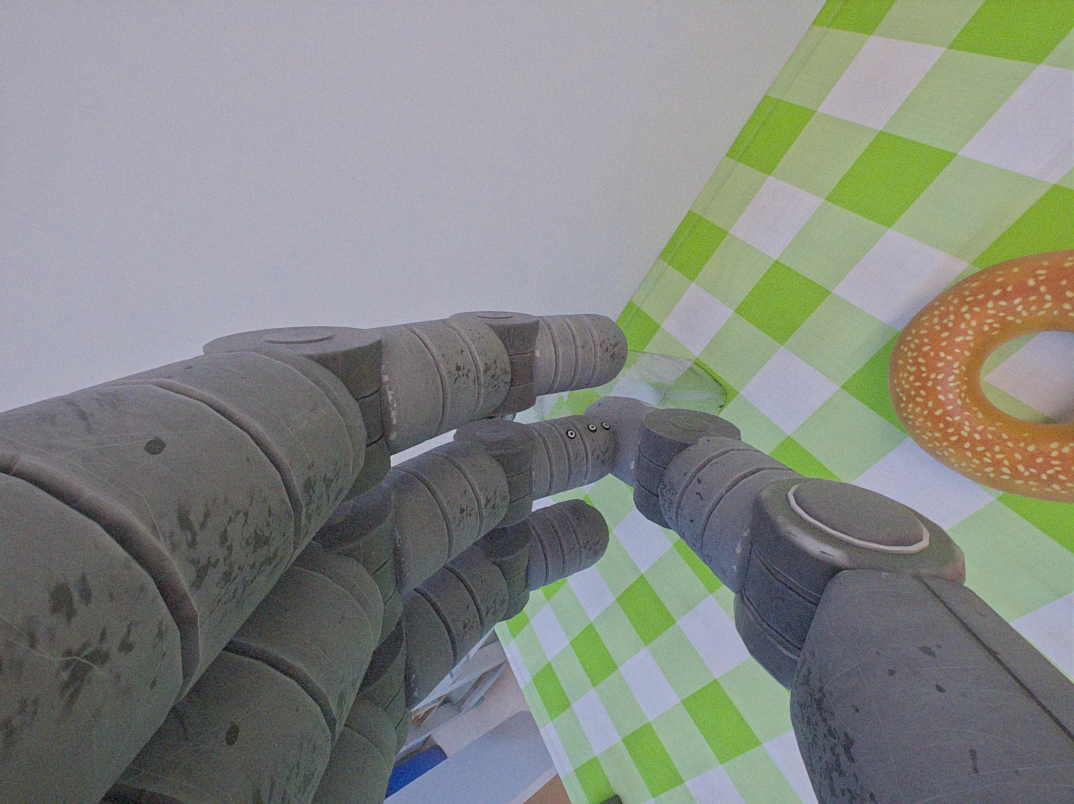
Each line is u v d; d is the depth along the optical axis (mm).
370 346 73
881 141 229
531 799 1080
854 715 55
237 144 157
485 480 111
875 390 228
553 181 237
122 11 124
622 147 245
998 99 197
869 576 68
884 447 224
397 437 82
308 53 151
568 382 125
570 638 389
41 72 124
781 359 263
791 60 263
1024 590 187
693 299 308
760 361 272
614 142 240
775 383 265
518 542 136
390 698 94
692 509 109
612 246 296
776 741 259
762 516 87
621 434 144
